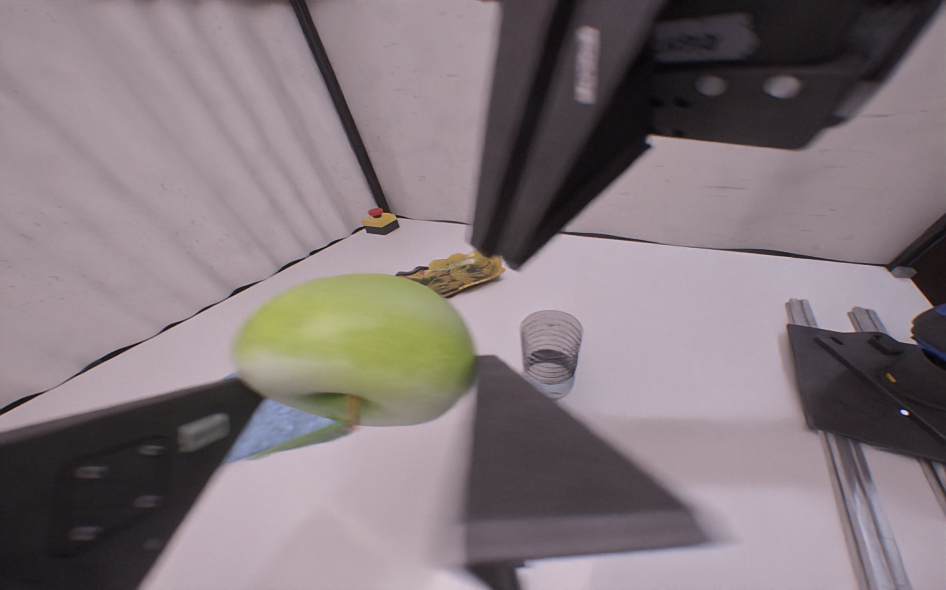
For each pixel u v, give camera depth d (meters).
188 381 0.489
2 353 0.458
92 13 0.447
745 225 0.604
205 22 0.548
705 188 0.579
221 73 0.581
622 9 0.059
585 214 0.739
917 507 0.272
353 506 0.318
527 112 0.082
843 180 0.504
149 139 0.522
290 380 0.086
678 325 0.482
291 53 0.667
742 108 0.082
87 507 0.065
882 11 0.062
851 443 0.303
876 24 0.062
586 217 0.744
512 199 0.099
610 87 0.064
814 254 0.592
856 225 0.532
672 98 0.090
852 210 0.522
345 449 0.369
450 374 0.098
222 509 0.328
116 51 0.474
